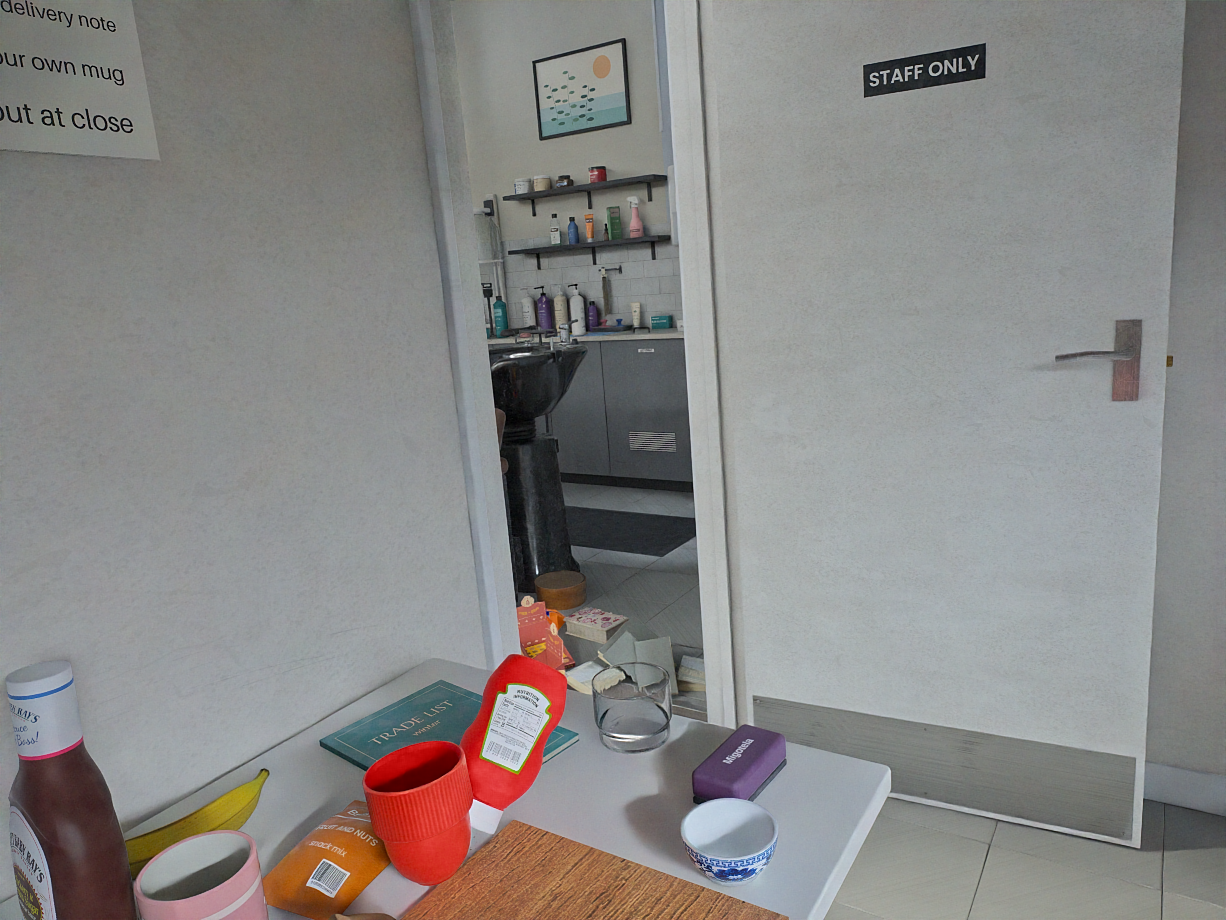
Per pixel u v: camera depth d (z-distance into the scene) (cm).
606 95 496.5
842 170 172.4
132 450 83.2
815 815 77.3
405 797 67.9
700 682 256.0
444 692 104.6
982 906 163.7
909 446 178.2
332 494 103.4
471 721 97.1
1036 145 156.1
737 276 187.2
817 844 73.4
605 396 492.7
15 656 75.5
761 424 192.1
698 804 80.1
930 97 162.3
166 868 64.4
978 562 176.9
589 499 485.8
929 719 189.0
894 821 190.1
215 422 90.3
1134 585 164.5
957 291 167.5
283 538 97.9
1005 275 163.1
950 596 181.1
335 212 101.9
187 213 86.7
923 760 191.6
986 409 169.8
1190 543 176.8
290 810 84.2
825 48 168.9
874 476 182.9
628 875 70.9
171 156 85.1
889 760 195.4
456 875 72.6
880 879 172.8
